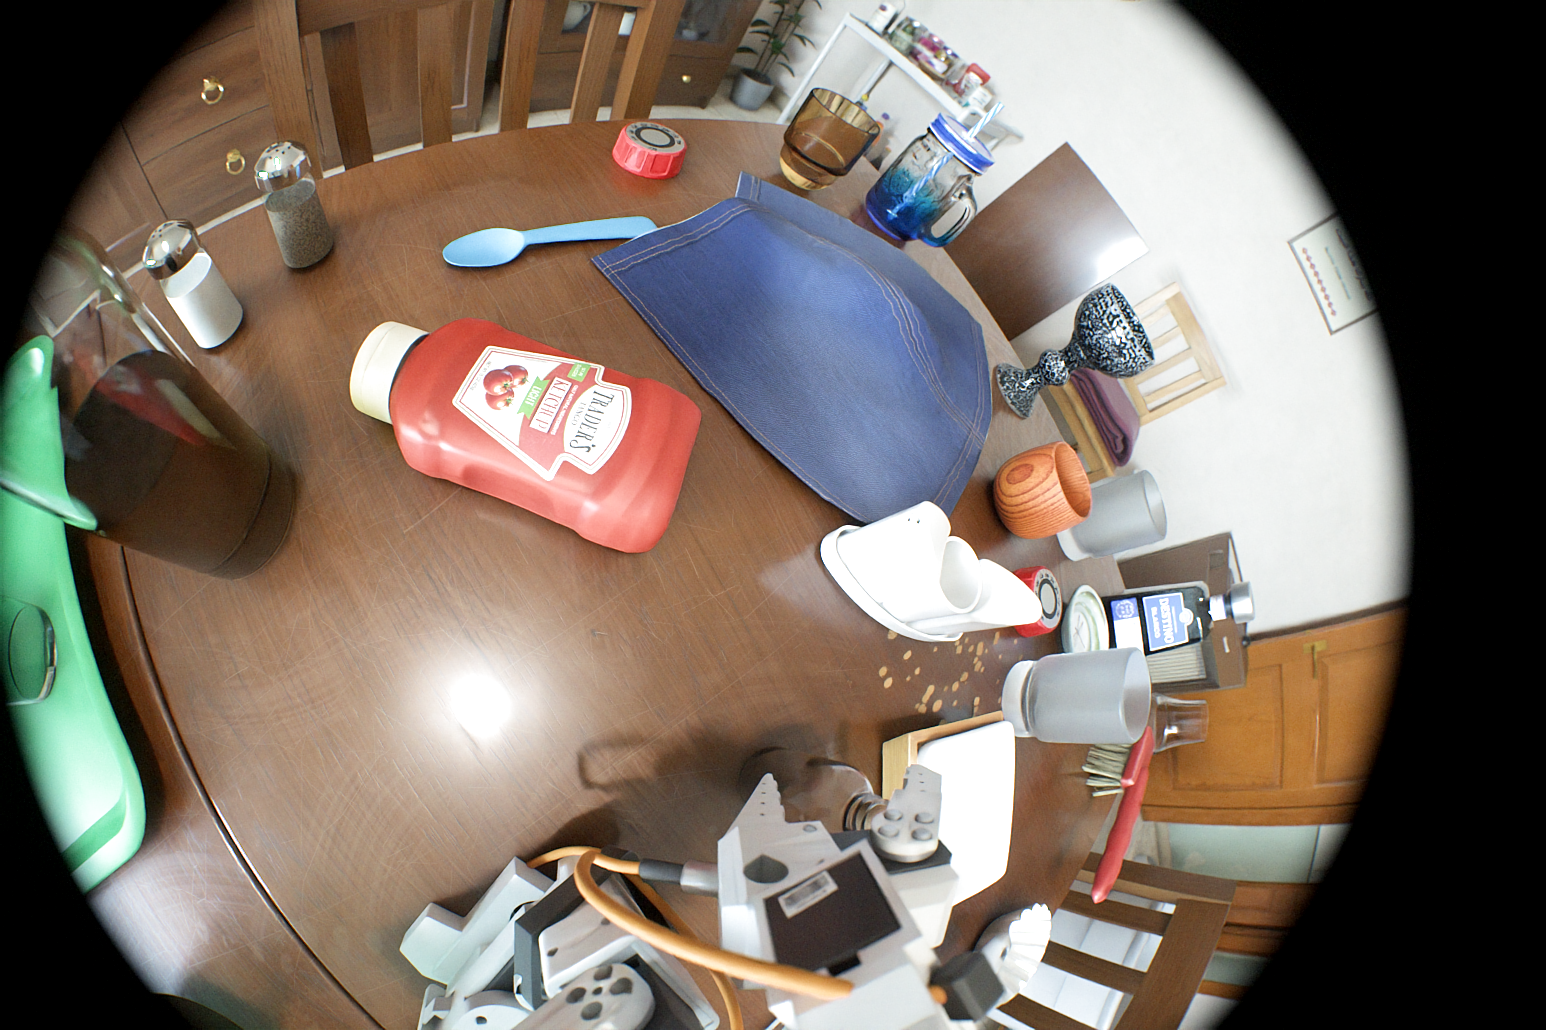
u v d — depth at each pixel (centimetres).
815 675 26.9
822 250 33.6
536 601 22.5
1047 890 30.4
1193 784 134.1
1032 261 137.5
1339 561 71.2
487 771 19.5
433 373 18.1
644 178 32.6
